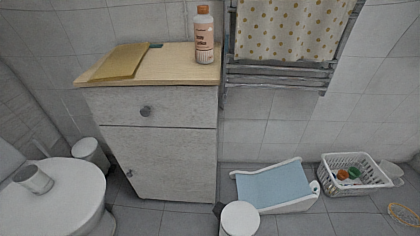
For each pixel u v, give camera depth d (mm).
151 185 939
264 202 1027
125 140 715
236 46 684
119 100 585
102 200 717
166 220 1013
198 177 853
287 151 1222
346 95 902
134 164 821
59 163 774
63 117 1143
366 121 1008
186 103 579
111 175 1242
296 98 942
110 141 727
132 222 999
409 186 1104
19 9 721
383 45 723
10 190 673
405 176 1158
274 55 696
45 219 586
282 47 660
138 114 620
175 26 746
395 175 1027
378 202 1029
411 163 1220
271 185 1076
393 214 930
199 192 951
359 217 968
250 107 1002
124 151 763
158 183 919
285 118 1036
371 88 862
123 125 671
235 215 766
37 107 1066
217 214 804
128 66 575
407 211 991
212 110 591
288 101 958
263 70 855
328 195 1061
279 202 981
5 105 901
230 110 1024
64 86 975
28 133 1014
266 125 1079
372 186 936
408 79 818
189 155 748
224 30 671
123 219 1010
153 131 670
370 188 982
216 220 1011
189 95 559
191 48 703
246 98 965
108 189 1158
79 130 1218
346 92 891
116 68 573
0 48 844
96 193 669
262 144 1188
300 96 932
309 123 1048
